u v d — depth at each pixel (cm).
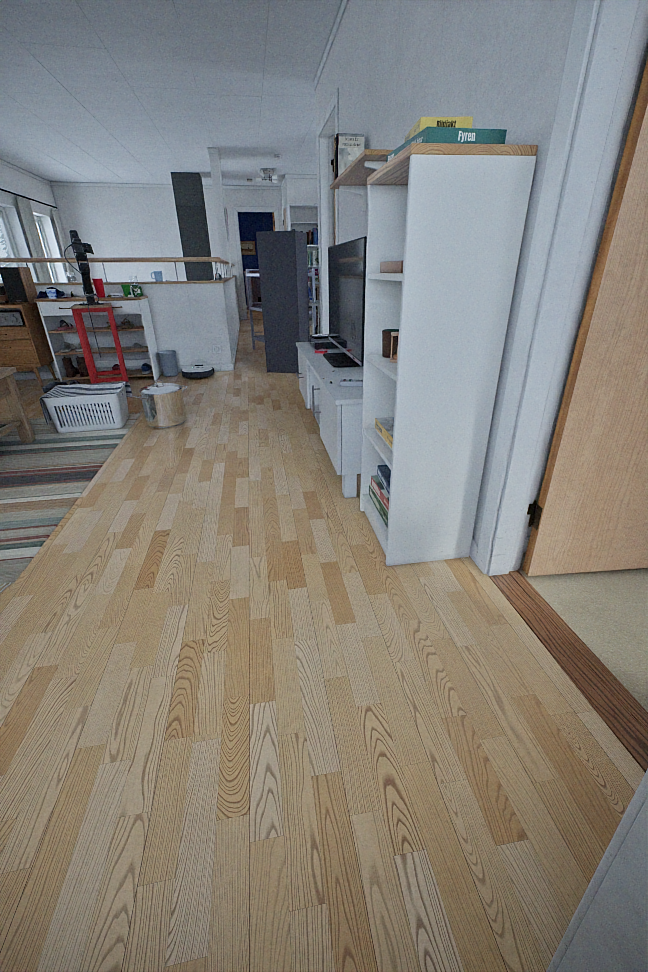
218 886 78.0
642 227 105.0
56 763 97.7
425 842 83.2
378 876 78.8
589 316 114.3
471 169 107.7
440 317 122.4
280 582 152.1
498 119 126.0
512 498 139.9
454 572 155.7
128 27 304.7
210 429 300.8
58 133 532.6
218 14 290.1
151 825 86.5
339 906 75.3
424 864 80.3
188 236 780.2
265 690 113.2
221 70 369.0
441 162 106.0
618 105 97.7
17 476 234.2
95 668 120.6
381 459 185.8
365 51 242.5
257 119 487.5
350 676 116.7
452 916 74.0
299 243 416.0
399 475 143.1
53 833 85.8
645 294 112.1
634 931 37.4
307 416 324.4
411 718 105.7
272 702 110.1
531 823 85.9
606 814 87.3
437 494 148.9
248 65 360.7
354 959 69.7
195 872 79.8
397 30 195.1
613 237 105.4
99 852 82.8
